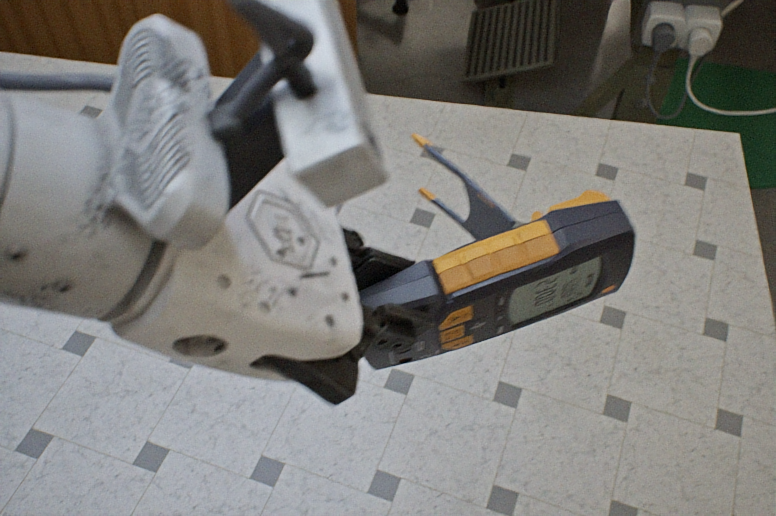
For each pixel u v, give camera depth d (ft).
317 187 0.832
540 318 1.599
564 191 3.073
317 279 1.154
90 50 4.503
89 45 4.475
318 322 1.114
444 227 2.938
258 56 0.907
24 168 0.849
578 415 2.498
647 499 2.345
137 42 0.935
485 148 3.196
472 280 1.418
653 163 3.185
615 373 2.595
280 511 2.275
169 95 0.877
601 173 3.139
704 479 2.390
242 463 2.356
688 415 2.516
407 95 6.989
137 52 0.925
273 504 2.286
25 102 0.908
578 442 2.443
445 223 2.950
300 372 1.163
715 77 7.269
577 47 7.493
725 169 3.181
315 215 1.232
